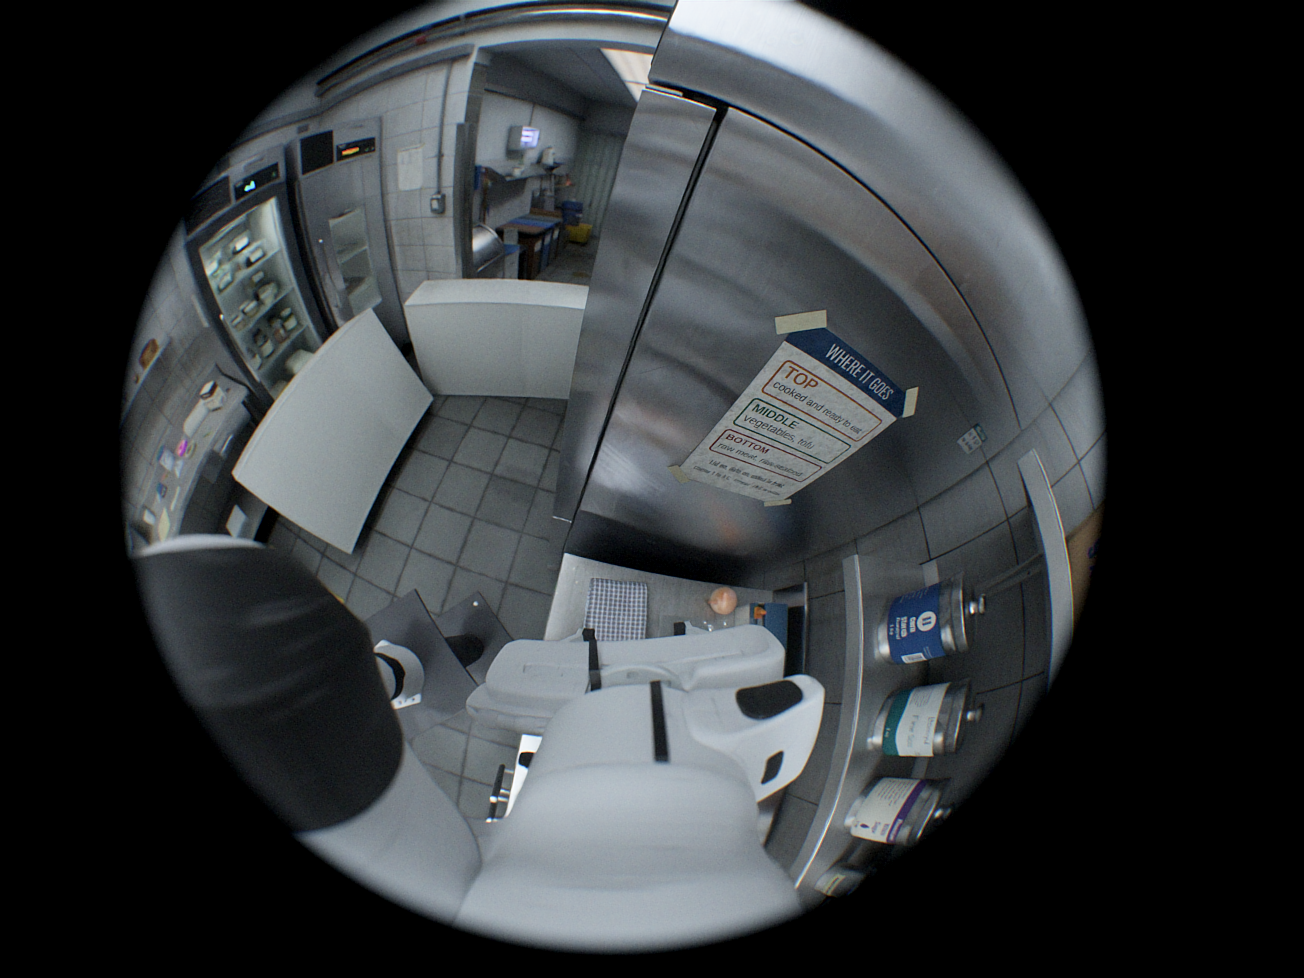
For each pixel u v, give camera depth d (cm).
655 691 9.0
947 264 9.4
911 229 9.5
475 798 67.5
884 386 22.3
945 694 10.5
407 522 140.7
